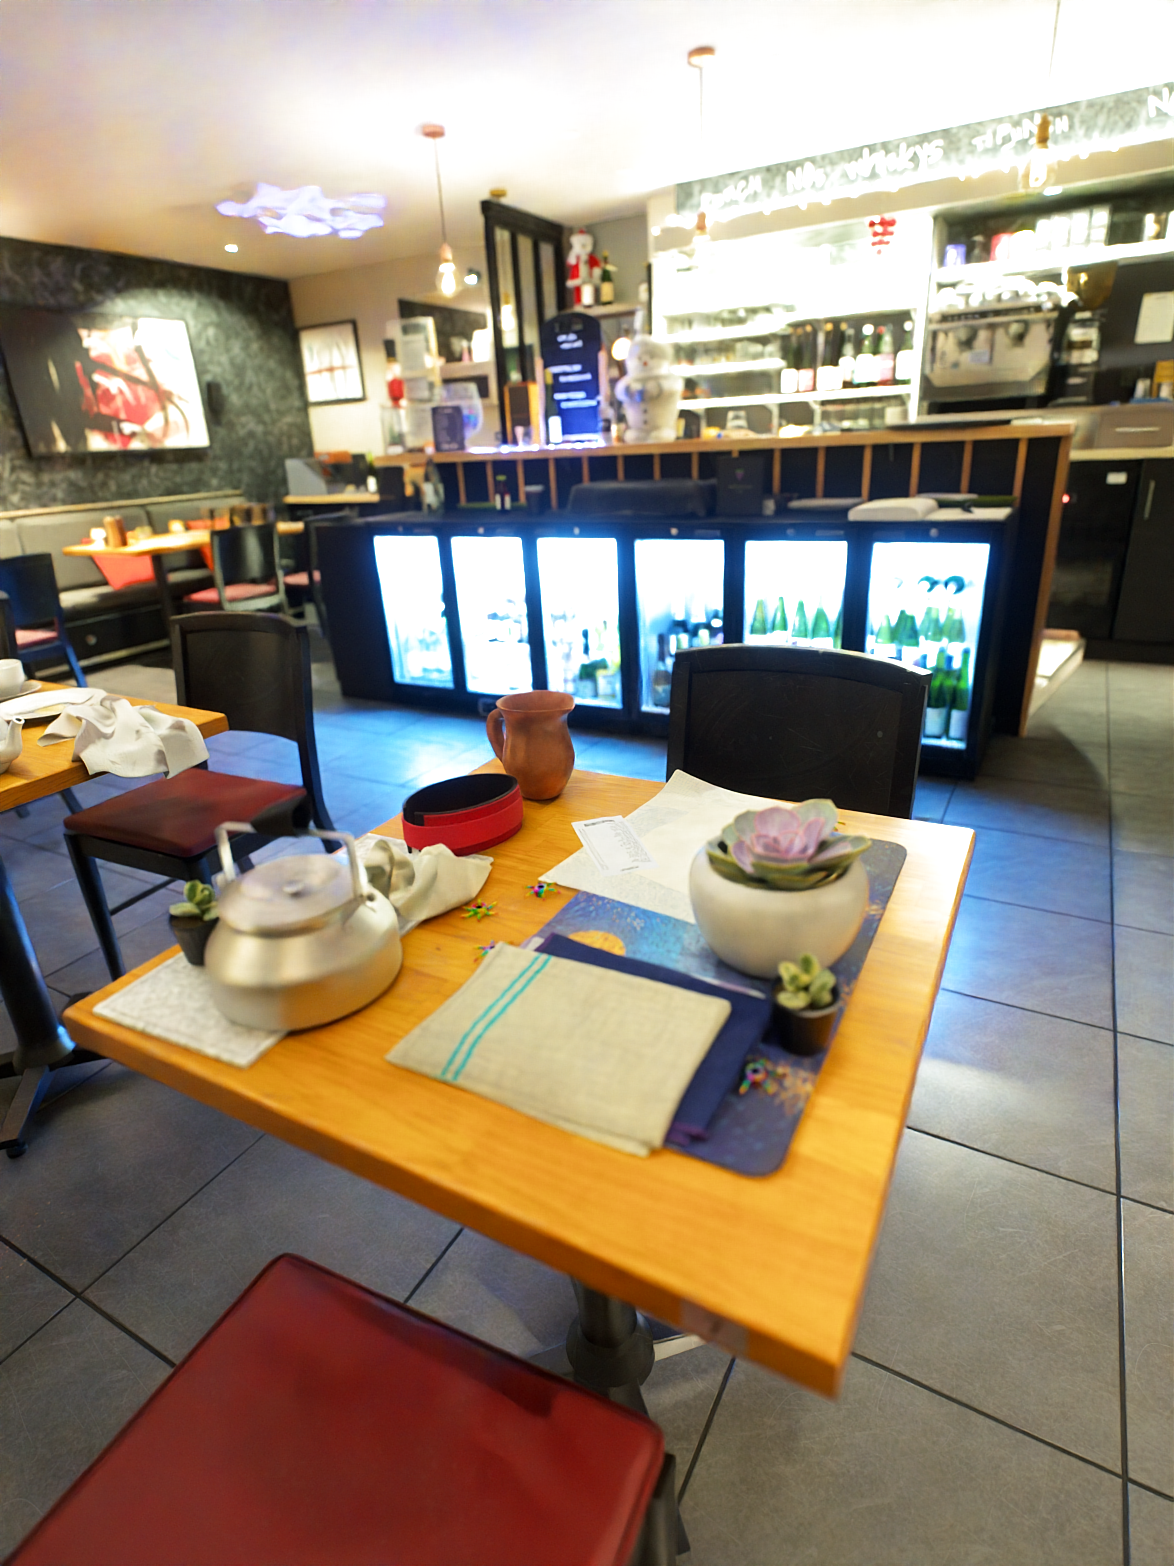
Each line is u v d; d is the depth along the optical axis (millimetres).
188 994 773
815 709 1480
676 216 4641
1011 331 4130
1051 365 4180
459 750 3581
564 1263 532
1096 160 3667
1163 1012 1808
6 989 1672
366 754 3593
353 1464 666
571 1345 1126
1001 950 2047
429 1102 636
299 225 5051
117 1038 730
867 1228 518
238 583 6017
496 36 2831
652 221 4885
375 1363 740
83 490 5515
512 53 2961
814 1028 639
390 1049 694
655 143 3960
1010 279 4147
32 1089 1672
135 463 5790
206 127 3475
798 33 2928
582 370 3879
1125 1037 1742
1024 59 3244
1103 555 4190
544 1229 531
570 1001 714
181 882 2592
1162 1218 1350
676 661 1531
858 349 4867
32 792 1344
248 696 2143
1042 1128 1532
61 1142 1621
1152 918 2142
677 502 3305
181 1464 672
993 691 3183
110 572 5396
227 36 2732
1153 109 3579
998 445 3035
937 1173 1452
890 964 768
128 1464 674
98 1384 1191
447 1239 1380
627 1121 596
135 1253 1385
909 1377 1146
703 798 1133
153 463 5901
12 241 4967
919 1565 957
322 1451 675
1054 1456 1050
